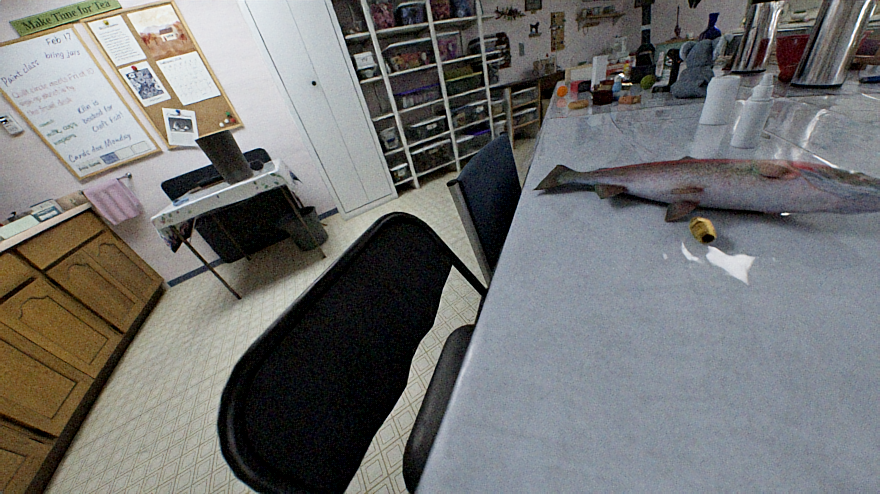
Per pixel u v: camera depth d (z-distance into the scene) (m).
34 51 1.236
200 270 2.241
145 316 1.814
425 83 2.637
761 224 0.284
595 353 0.212
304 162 2.360
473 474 0.163
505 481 0.157
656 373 0.187
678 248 0.286
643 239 0.313
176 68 1.640
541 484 0.151
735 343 0.188
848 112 0.497
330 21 1.779
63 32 1.275
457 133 3.105
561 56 3.466
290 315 0.276
